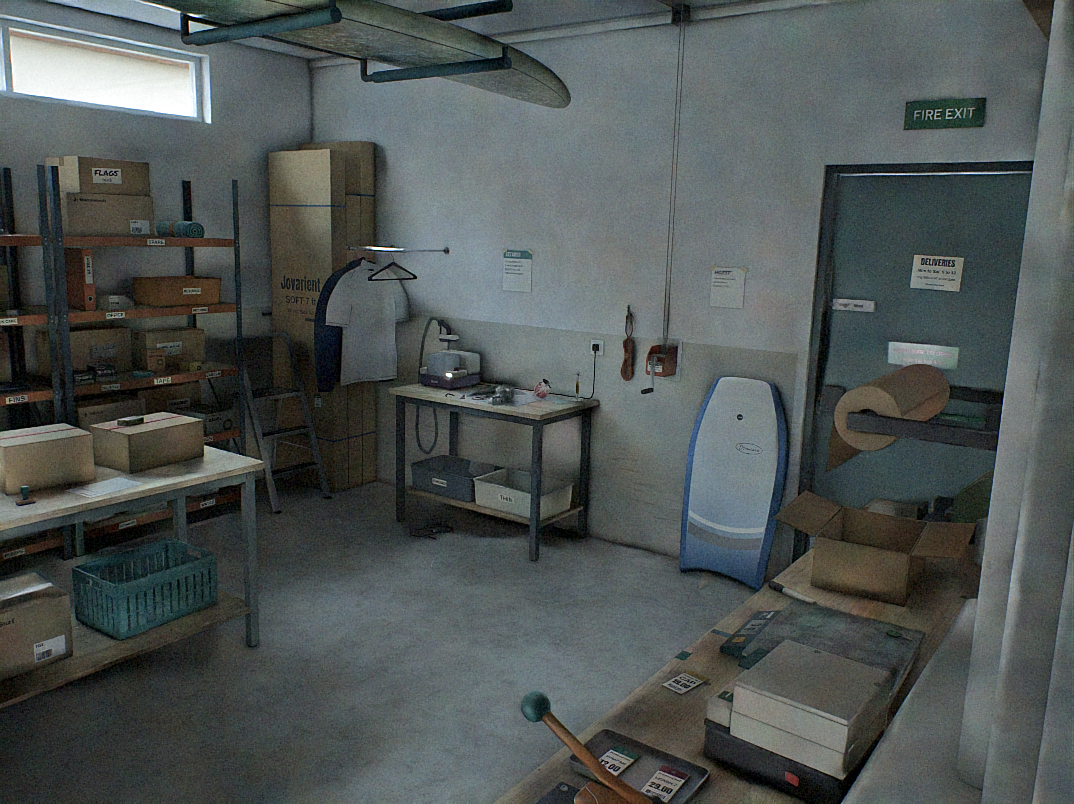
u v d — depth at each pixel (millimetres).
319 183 5575
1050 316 206
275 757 2947
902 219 4057
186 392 5422
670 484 4839
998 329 3885
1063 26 322
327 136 6058
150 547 3754
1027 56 3602
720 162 4429
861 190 4146
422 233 5664
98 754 2935
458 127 5378
